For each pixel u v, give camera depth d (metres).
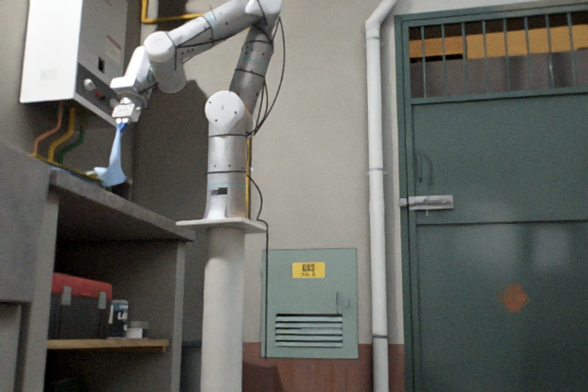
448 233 2.853
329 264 2.929
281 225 3.025
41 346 1.579
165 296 2.442
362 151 3.011
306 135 3.093
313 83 3.142
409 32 3.299
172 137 3.257
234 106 1.988
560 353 2.645
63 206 1.865
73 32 2.369
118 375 2.417
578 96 2.851
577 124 2.826
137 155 3.281
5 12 2.310
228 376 1.836
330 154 3.044
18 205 1.455
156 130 3.287
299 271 2.953
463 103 2.964
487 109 2.932
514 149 2.866
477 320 2.747
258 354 2.918
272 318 2.936
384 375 2.704
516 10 2.995
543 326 2.682
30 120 2.434
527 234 2.776
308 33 3.207
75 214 1.989
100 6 2.535
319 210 2.998
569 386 2.612
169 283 2.449
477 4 3.036
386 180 2.955
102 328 1.992
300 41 3.207
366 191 2.966
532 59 4.426
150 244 2.502
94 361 2.452
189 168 3.198
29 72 2.377
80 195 1.717
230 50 3.288
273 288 2.965
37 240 1.525
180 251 2.494
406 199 2.887
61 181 1.624
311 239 2.977
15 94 2.349
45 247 1.613
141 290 2.470
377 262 2.806
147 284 2.469
